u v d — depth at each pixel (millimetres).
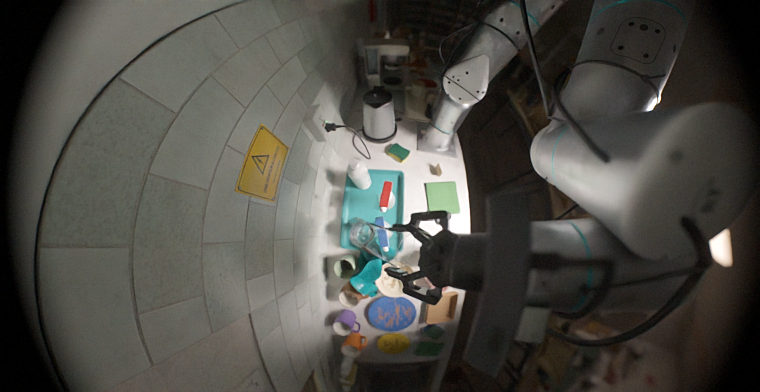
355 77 598
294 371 127
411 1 1260
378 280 431
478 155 1636
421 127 616
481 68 159
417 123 633
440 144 564
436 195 538
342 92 483
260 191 178
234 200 123
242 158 130
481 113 1867
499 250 56
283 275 224
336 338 392
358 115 641
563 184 69
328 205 514
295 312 228
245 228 144
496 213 63
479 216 1445
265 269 175
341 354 366
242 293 109
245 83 90
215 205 90
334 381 264
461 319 1146
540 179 784
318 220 429
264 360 83
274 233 217
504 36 79
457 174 573
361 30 446
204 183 73
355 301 419
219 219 96
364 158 580
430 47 2626
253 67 88
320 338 301
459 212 524
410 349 385
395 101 672
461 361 942
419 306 445
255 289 137
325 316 384
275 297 180
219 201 96
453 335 400
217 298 65
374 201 538
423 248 171
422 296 148
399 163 577
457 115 374
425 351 379
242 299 104
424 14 1609
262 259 172
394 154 559
